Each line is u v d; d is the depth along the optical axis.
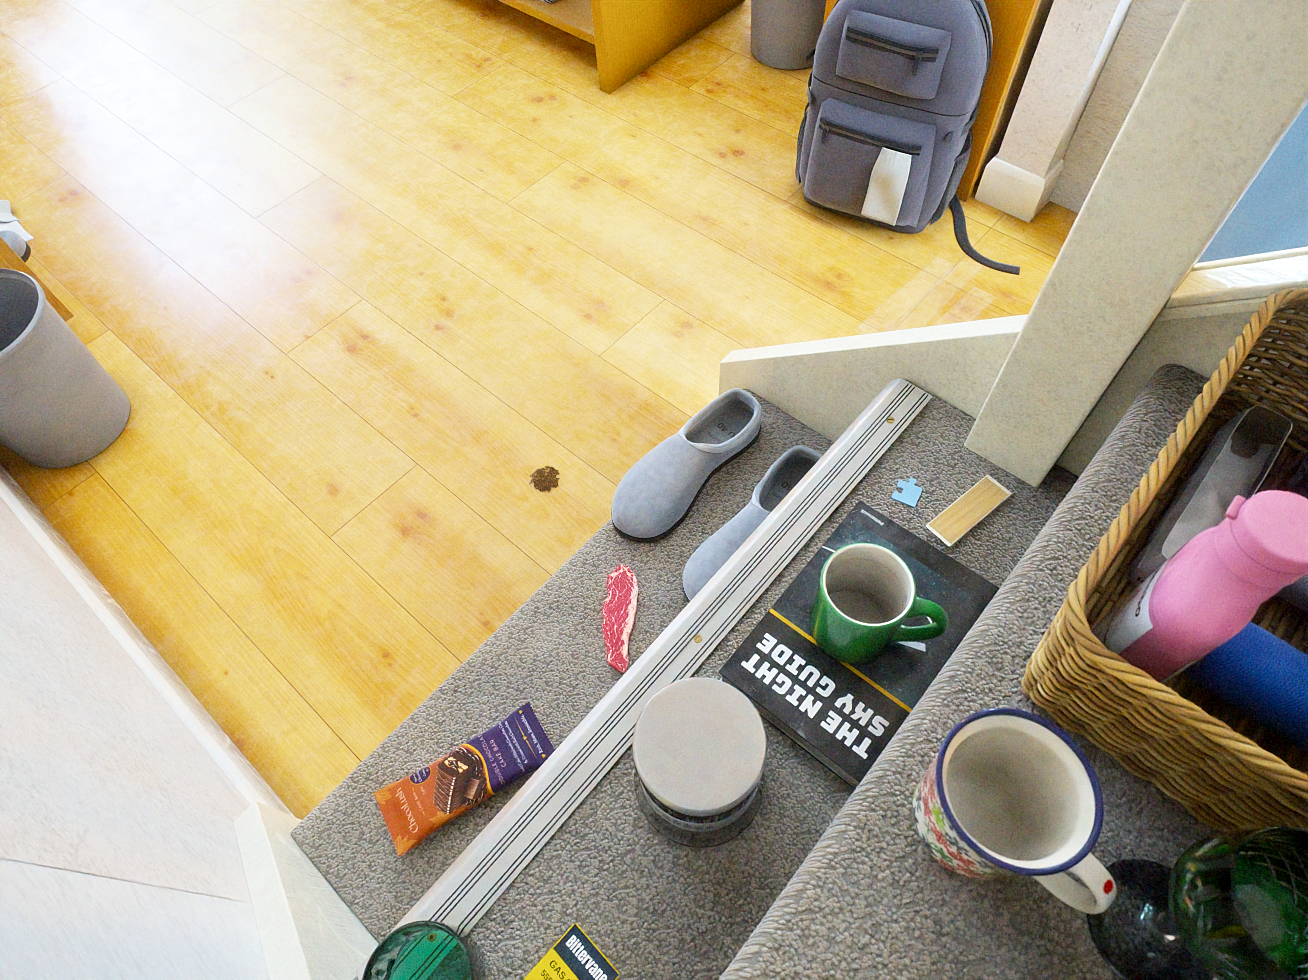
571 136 1.854
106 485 1.394
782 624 0.761
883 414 0.911
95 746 0.739
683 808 0.582
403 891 0.858
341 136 1.896
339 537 1.317
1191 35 0.499
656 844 0.693
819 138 1.506
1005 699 0.553
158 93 2.028
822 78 1.452
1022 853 0.477
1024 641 0.574
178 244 1.719
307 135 1.904
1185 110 0.528
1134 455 0.652
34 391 1.276
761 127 1.838
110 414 1.420
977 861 0.433
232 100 1.996
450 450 1.399
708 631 0.787
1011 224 1.631
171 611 1.260
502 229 1.696
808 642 0.751
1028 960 0.472
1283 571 0.376
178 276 1.666
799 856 0.683
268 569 1.292
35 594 0.984
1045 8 1.399
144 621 1.253
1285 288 0.591
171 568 1.301
